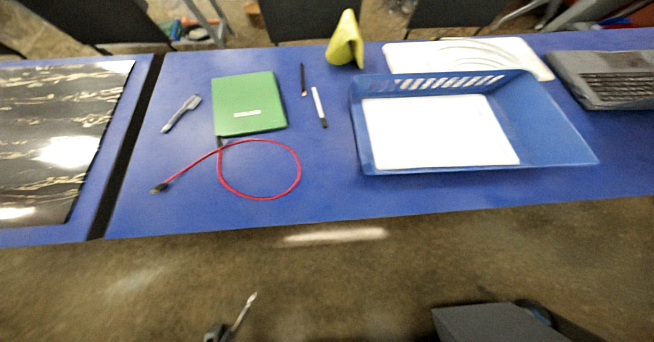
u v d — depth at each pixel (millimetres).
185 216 231
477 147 262
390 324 735
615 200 936
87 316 748
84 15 523
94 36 582
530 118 253
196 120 291
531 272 808
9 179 249
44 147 269
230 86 306
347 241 860
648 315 746
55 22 532
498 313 619
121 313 751
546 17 1398
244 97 296
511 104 276
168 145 273
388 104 294
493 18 614
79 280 799
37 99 306
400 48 355
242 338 719
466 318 608
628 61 325
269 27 558
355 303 764
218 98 295
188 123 289
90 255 838
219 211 234
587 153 203
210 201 239
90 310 756
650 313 748
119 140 277
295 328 731
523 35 377
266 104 290
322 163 261
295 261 827
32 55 1392
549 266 817
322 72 334
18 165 257
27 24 1551
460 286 787
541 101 240
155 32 572
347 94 313
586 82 307
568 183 248
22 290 784
